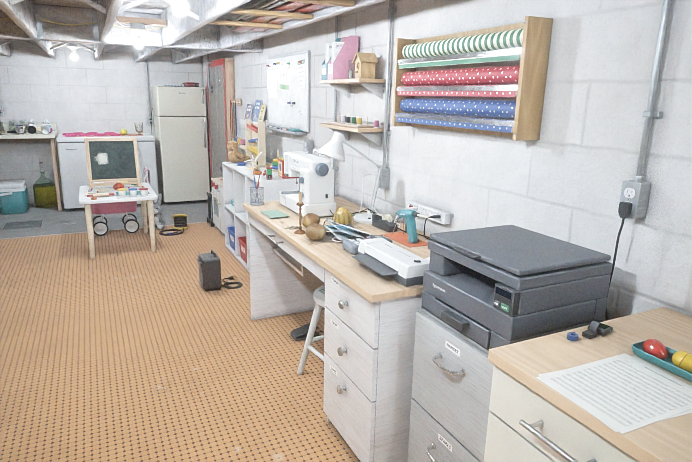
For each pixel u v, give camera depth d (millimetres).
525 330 1352
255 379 2520
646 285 1502
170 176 6325
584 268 1399
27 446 2013
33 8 3626
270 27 2890
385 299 1678
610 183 1577
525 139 1781
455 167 2245
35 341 2855
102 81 6351
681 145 1378
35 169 6257
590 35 1594
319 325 3128
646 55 1441
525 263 1354
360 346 1808
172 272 3997
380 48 2720
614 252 1510
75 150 5832
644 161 1451
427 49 2204
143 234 5049
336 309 1968
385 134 2704
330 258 2018
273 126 4285
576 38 1640
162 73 6624
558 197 1759
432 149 2385
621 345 1215
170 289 3651
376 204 2909
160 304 3389
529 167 1864
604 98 1570
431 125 2354
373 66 2660
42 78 6075
